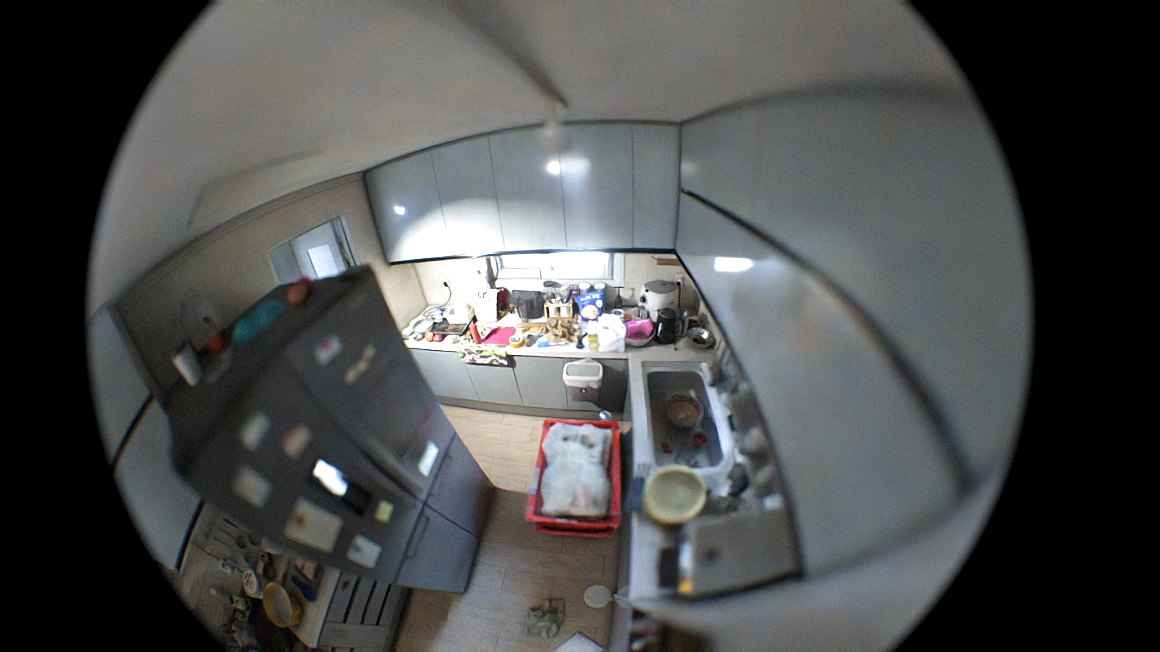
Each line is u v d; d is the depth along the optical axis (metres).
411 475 0.925
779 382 0.516
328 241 1.509
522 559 1.331
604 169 1.381
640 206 1.473
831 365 0.336
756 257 0.639
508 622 0.921
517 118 0.996
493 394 2.274
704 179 0.970
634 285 2.140
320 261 1.660
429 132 0.901
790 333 0.485
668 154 1.267
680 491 0.855
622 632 0.570
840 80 0.149
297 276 2.532
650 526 0.851
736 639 0.099
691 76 0.399
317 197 1.162
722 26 0.162
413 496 0.908
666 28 0.207
